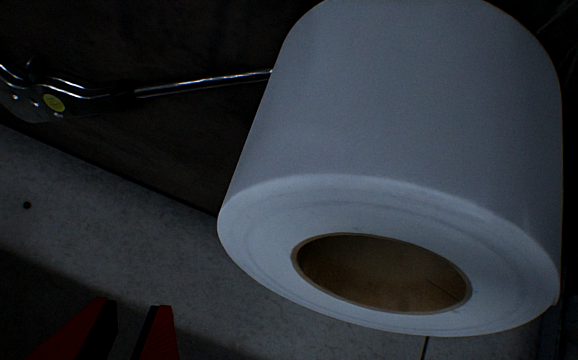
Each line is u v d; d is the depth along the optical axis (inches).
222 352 19.18
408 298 10.74
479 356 21.07
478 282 8.60
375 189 7.19
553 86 9.24
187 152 17.22
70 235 19.82
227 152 16.40
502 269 8.04
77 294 18.95
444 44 8.24
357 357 20.11
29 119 17.13
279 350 19.64
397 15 8.66
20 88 15.82
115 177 21.21
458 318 10.14
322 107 8.09
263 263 10.39
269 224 8.88
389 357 20.35
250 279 20.59
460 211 7.07
